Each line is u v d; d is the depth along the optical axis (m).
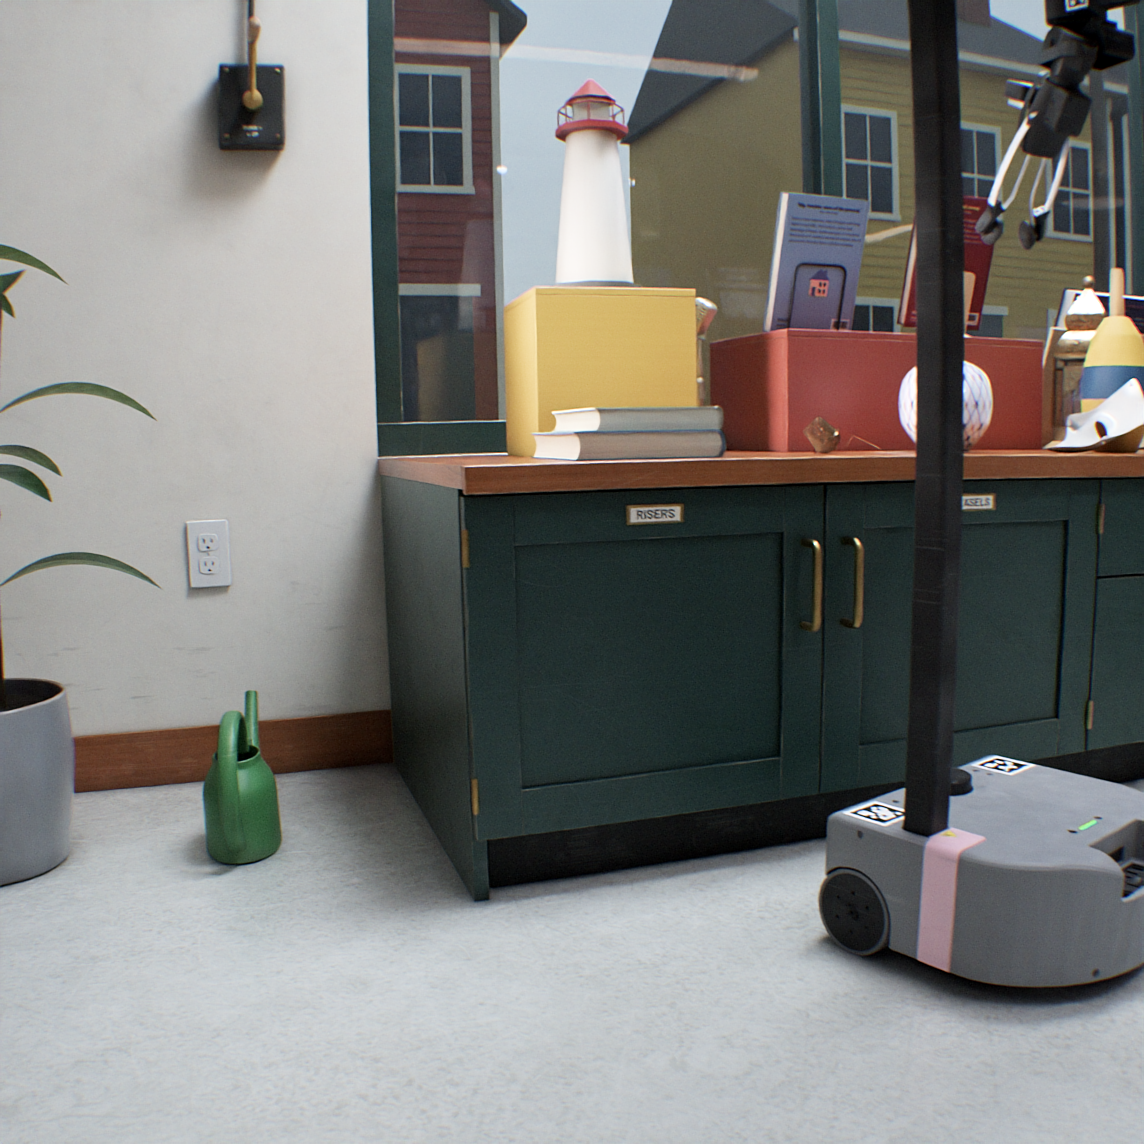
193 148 1.741
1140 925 1.082
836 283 1.832
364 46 1.798
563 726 1.380
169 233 1.752
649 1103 0.949
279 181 1.794
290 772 1.951
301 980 1.186
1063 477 1.538
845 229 1.795
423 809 1.720
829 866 1.235
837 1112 0.922
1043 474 1.524
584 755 1.395
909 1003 1.104
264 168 1.783
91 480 1.776
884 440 1.756
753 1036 1.056
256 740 1.738
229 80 1.700
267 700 1.926
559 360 1.619
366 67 1.806
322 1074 1.000
